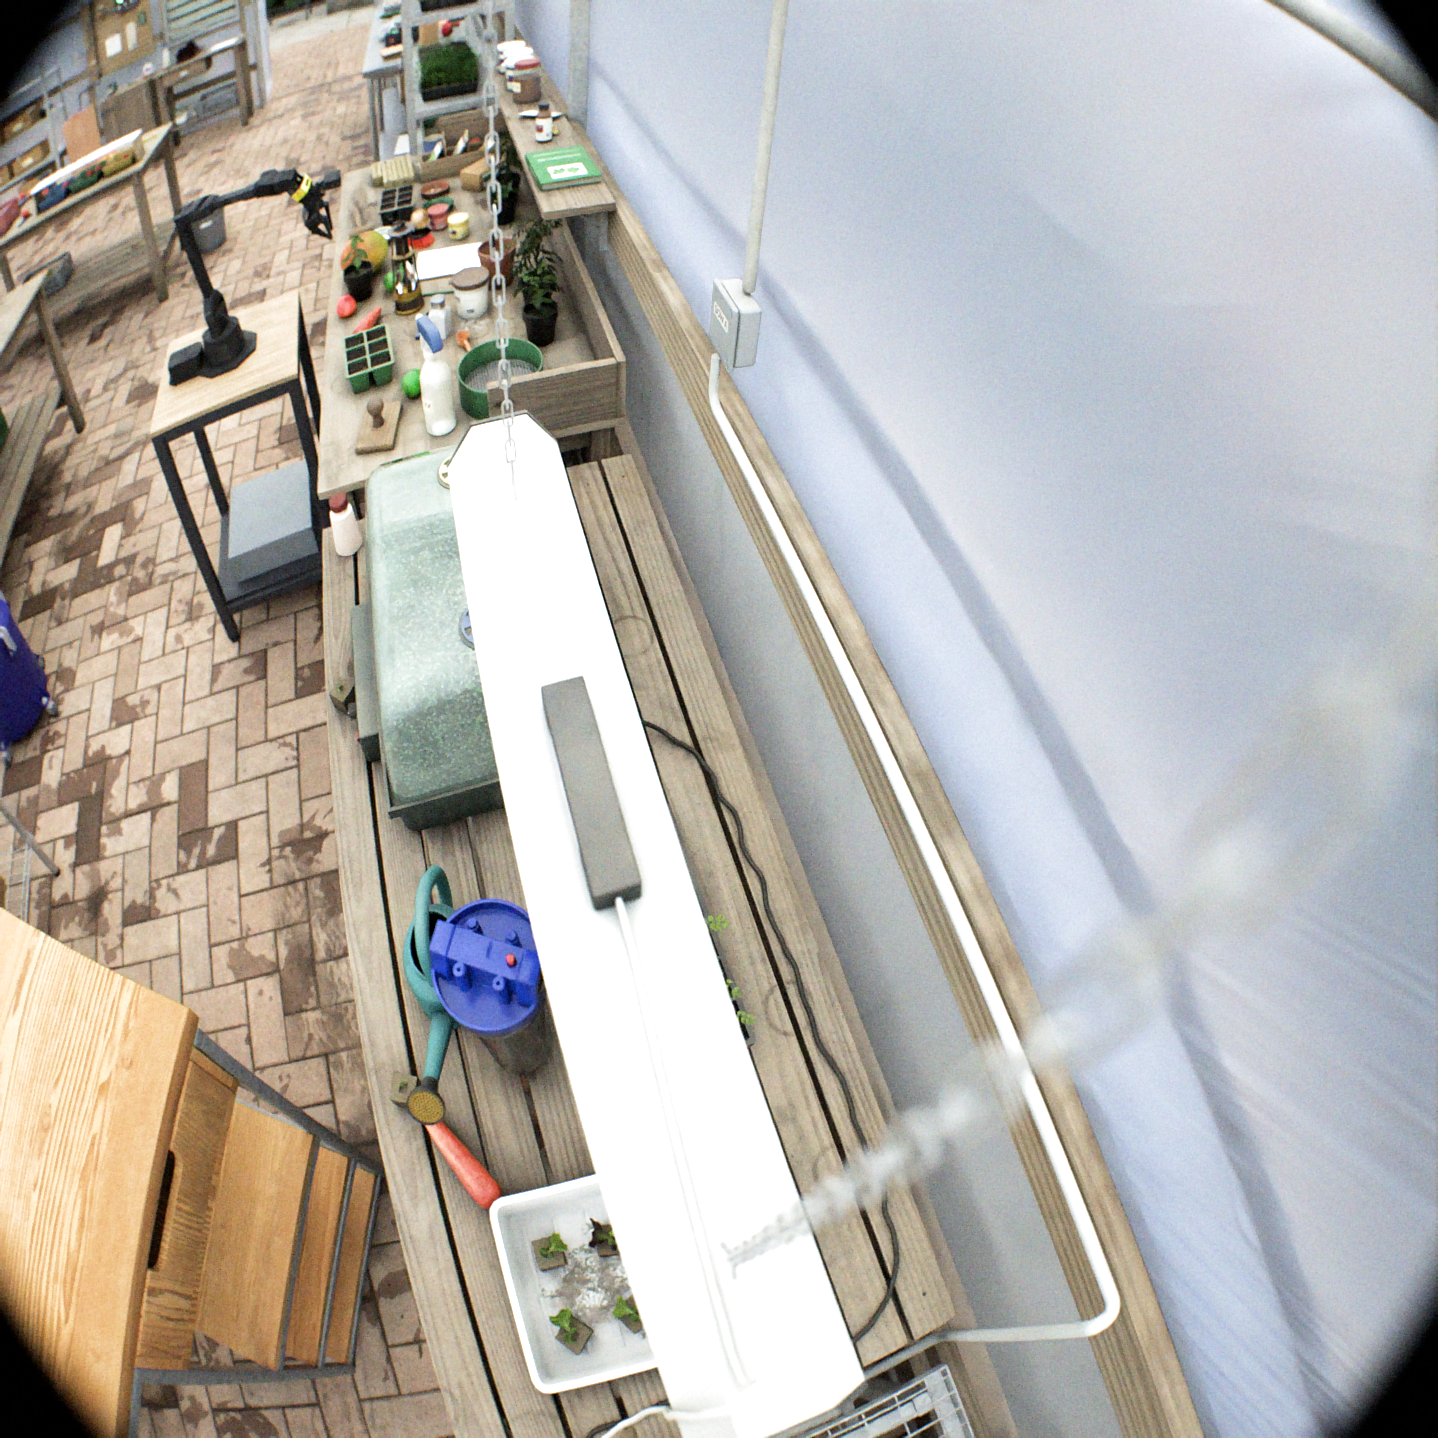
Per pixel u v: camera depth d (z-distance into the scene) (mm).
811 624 1124
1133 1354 606
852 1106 1064
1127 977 80
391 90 4913
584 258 2371
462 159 2428
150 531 2604
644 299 1593
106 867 1885
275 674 2317
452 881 1193
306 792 2119
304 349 2246
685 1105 544
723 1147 530
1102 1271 618
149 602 2419
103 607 2391
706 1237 494
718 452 1350
